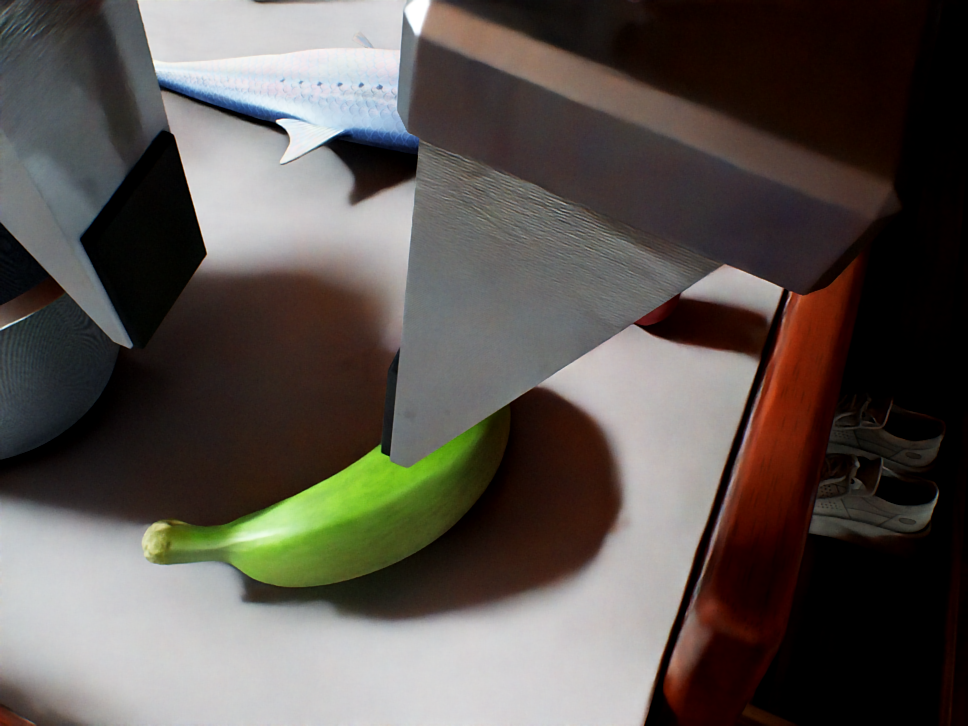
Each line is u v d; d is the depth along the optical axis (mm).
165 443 229
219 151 331
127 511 213
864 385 1410
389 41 405
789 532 175
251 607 196
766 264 57
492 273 79
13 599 195
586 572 207
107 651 188
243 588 200
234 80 338
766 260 57
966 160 2149
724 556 171
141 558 204
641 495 224
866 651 1155
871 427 1315
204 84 342
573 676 188
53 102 99
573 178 57
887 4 56
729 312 277
